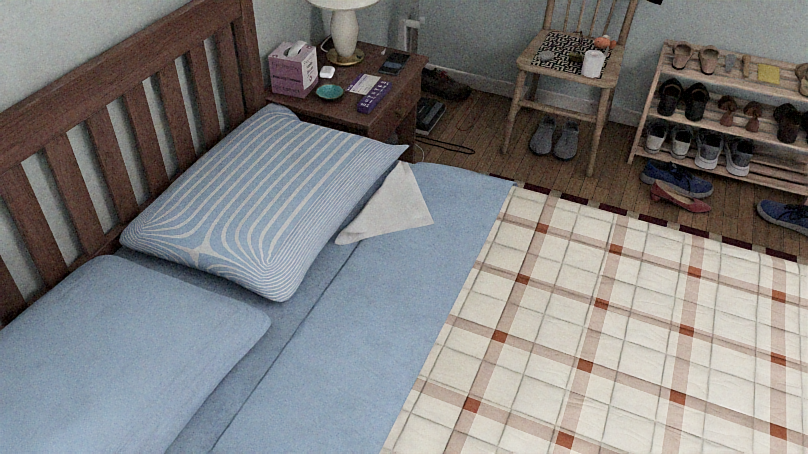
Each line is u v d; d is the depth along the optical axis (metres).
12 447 1.076
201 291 1.393
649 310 1.506
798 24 2.624
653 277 1.583
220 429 1.265
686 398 1.332
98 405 1.139
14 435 1.090
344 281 1.552
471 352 1.404
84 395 1.151
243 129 1.804
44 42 1.334
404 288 1.532
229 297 1.519
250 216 1.527
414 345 1.410
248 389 1.334
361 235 1.682
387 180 1.824
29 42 1.302
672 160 2.841
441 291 1.529
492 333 1.444
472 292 1.534
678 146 2.814
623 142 3.061
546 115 3.220
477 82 3.361
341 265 1.606
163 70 1.619
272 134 1.768
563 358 1.398
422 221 1.710
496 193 1.784
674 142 2.835
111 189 1.571
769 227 2.633
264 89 2.155
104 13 1.455
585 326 1.466
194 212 1.543
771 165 2.848
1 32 1.241
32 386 1.158
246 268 1.466
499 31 3.152
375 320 1.456
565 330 1.456
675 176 2.755
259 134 1.766
